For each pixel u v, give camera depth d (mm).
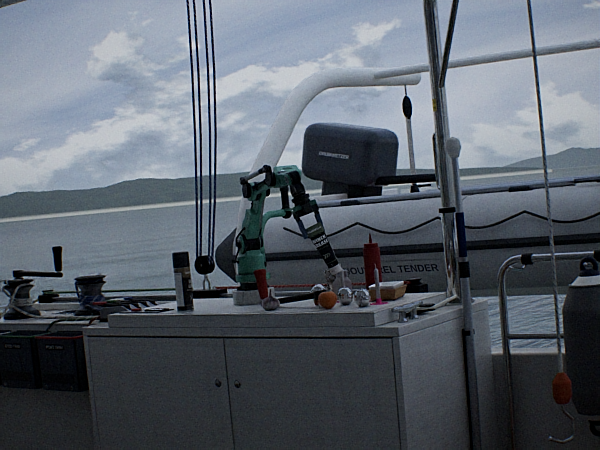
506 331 3624
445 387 3426
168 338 3725
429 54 3628
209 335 3621
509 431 3635
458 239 3516
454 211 3620
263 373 3506
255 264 3818
